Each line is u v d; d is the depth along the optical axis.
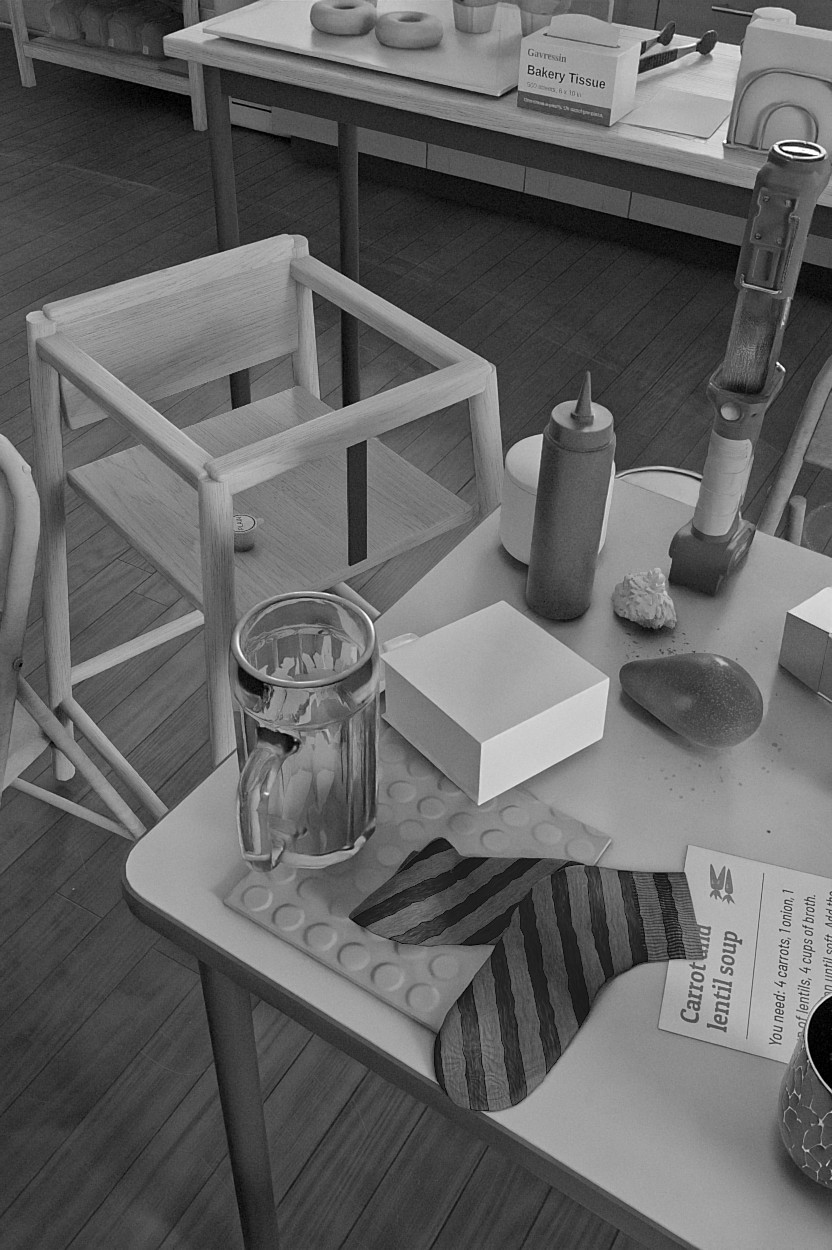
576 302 2.998
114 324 1.360
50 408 1.368
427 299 2.989
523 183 3.229
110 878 1.663
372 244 3.220
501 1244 1.315
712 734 0.830
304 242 1.470
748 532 1.023
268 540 1.353
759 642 0.959
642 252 3.226
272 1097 1.433
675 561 0.997
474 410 1.311
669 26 1.695
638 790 0.840
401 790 0.828
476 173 3.284
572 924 0.747
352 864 0.780
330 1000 0.711
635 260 3.188
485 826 0.807
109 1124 1.403
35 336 1.307
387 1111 1.424
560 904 0.756
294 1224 1.325
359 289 1.413
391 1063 0.686
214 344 1.463
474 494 2.370
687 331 2.899
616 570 1.023
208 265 1.400
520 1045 0.690
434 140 1.602
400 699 0.854
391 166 3.498
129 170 3.561
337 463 1.472
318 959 0.730
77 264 3.085
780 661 0.938
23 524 1.085
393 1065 0.686
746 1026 0.705
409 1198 1.349
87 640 2.024
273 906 0.755
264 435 1.514
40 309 2.898
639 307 2.986
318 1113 1.420
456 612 0.977
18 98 4.000
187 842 0.796
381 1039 0.693
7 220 3.275
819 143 1.367
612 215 3.235
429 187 3.473
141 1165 1.369
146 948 1.581
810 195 0.788
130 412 1.199
